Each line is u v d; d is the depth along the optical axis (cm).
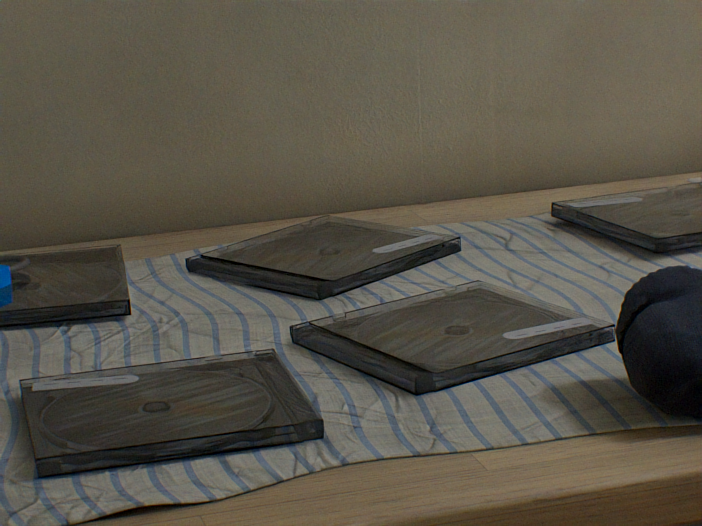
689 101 141.4
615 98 139.5
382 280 116.0
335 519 79.7
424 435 88.7
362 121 133.9
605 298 110.0
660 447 86.2
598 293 111.1
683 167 142.7
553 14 136.2
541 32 136.3
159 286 117.0
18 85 126.0
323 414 92.4
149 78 128.5
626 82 139.4
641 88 139.9
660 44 139.4
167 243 128.0
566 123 138.8
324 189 134.4
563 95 138.1
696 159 142.8
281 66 131.1
